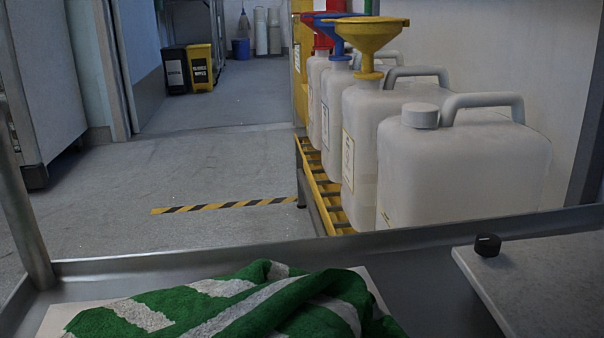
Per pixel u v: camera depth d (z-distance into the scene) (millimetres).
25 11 1667
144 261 393
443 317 330
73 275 388
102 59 2265
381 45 774
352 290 295
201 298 337
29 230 349
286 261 411
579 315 274
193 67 3612
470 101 576
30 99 1702
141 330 317
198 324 278
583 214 450
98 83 2324
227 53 5835
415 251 420
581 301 287
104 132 2440
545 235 433
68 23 2167
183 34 4469
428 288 365
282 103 3207
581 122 541
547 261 335
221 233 1459
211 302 325
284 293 272
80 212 1633
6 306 320
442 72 823
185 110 3131
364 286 296
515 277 319
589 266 324
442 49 944
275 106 3127
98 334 311
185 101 3418
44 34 1850
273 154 2175
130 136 2531
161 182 1889
